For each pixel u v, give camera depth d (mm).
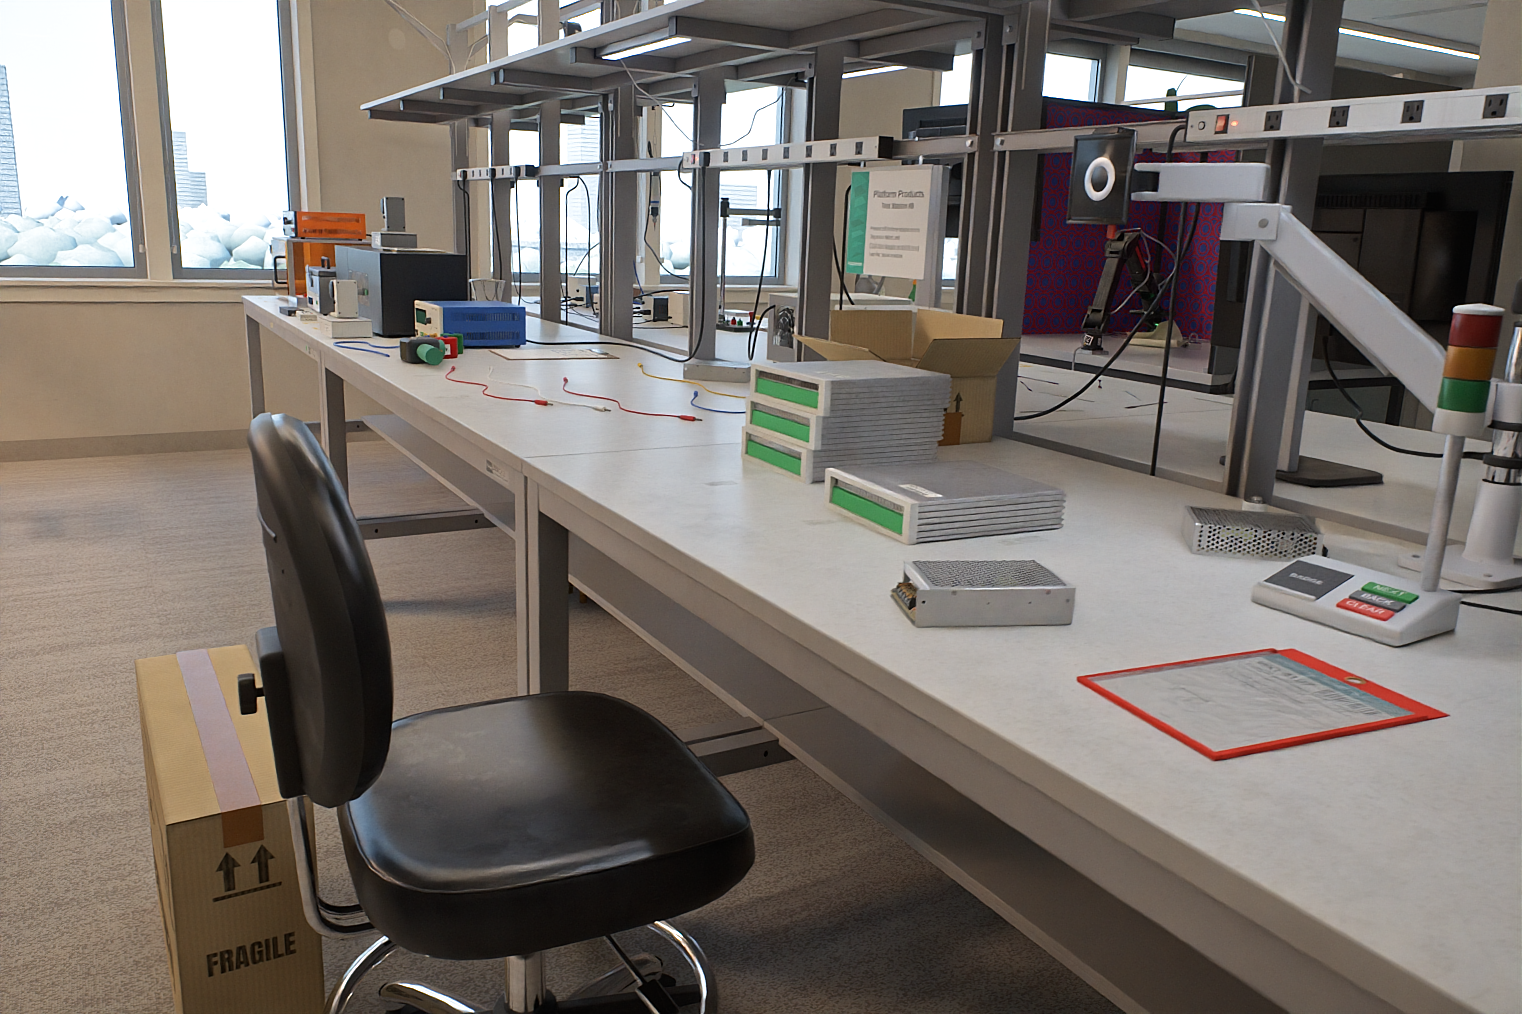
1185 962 1484
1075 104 4540
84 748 2561
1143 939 1529
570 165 3908
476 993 1806
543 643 1832
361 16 5639
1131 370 3811
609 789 1380
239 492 4907
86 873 2086
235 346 5680
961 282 2247
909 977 1886
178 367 5573
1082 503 1644
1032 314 4698
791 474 1734
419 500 4892
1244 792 794
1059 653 1046
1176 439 2211
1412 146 3741
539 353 3168
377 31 5691
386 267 3397
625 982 1650
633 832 1246
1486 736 902
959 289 2240
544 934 1158
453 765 1415
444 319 3187
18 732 2626
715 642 2555
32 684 2888
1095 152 1517
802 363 1853
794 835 2313
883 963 1919
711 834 1255
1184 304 4866
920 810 1847
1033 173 2119
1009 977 1896
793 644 1140
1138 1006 1399
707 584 1278
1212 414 2555
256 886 1503
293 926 1542
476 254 6178
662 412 2289
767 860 2218
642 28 2577
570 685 3013
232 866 1481
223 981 1507
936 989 1859
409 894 1141
